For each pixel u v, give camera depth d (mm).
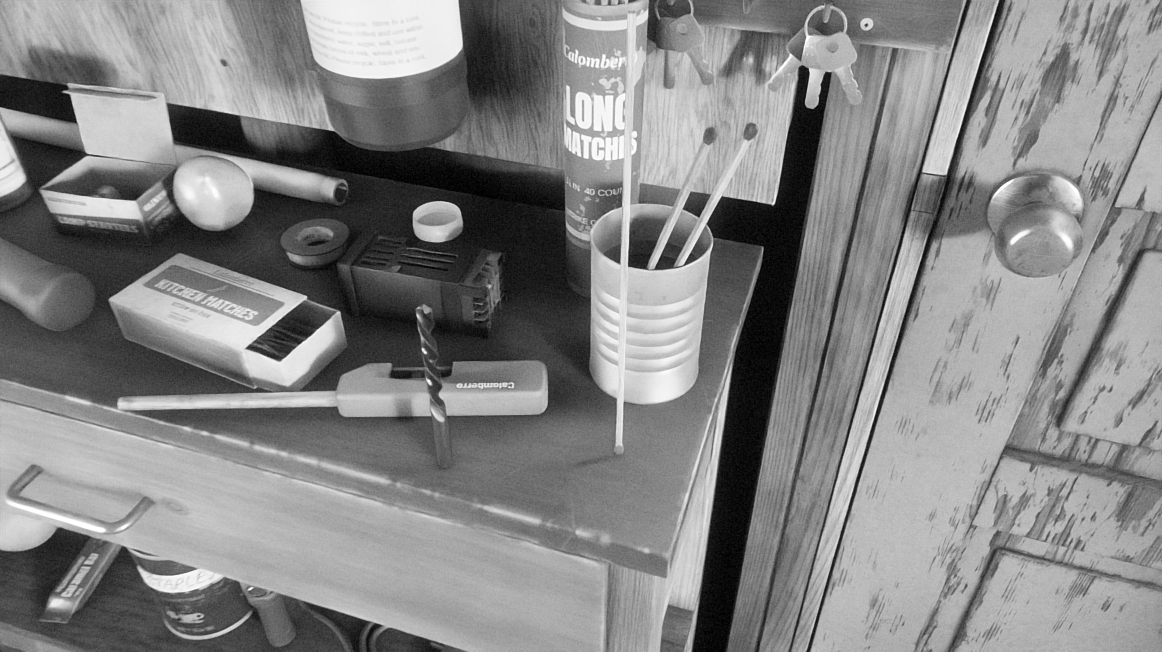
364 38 589
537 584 555
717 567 1164
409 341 638
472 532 542
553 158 730
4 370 613
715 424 765
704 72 609
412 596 613
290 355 576
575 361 622
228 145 982
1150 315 681
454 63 636
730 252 729
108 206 711
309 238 733
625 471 543
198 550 671
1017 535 850
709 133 379
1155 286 666
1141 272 663
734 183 691
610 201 623
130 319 619
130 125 739
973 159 643
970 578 923
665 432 569
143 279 635
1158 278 662
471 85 712
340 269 635
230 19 747
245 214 739
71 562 989
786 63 592
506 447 558
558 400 592
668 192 841
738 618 1069
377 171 938
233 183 711
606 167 605
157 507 650
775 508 931
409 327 651
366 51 595
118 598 953
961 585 933
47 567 984
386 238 661
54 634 921
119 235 729
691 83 652
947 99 621
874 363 777
